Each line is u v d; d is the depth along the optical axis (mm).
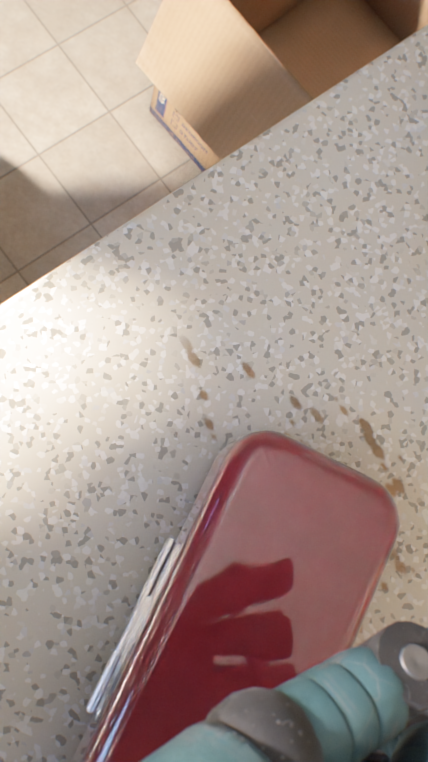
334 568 234
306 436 275
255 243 282
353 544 236
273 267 282
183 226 278
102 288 269
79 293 268
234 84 816
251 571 229
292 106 785
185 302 274
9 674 245
